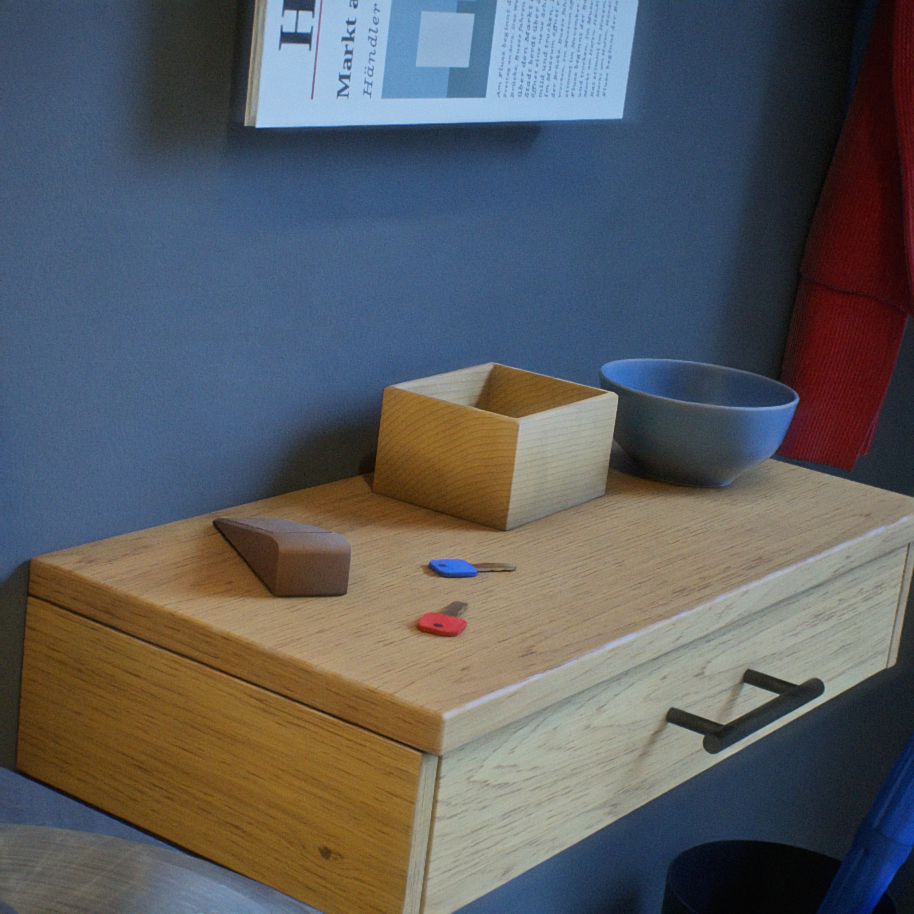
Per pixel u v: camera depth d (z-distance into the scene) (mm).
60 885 608
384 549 1182
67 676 1094
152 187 1110
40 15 1014
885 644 1440
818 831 2199
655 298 1607
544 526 1264
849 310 1777
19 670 1117
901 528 1381
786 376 1812
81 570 1085
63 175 1053
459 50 1236
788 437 1804
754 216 1714
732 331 1733
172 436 1174
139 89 1083
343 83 1153
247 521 1157
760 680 1242
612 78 1389
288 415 1258
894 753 2340
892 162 1730
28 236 1044
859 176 1746
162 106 1101
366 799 984
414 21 1192
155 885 619
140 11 1070
